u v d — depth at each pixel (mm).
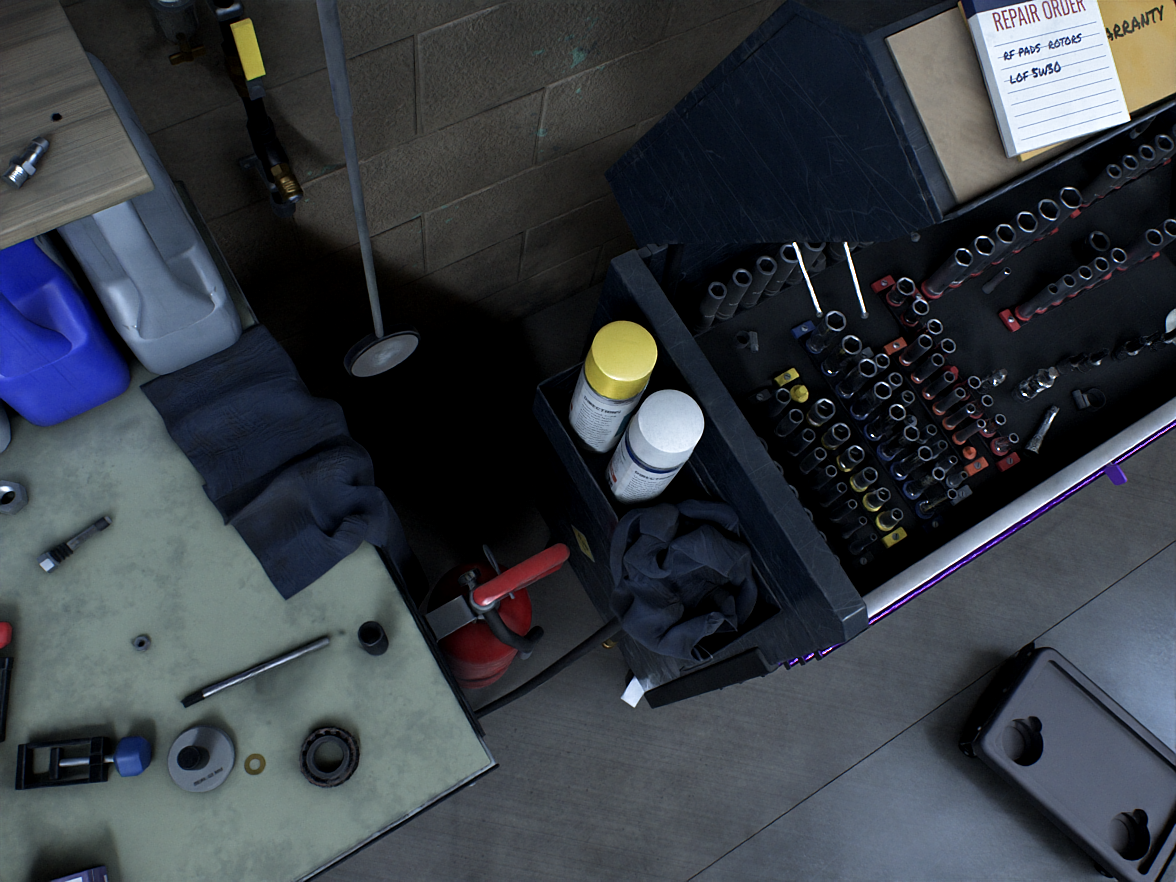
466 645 1164
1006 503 1091
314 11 1051
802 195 706
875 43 579
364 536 1017
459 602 1116
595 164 1712
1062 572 2176
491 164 1526
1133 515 2246
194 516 1018
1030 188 1283
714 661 1315
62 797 919
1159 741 1955
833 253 1189
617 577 1001
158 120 1069
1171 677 2133
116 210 811
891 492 1117
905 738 2009
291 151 1238
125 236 827
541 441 2102
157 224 922
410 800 961
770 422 1117
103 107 698
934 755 2006
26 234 672
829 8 605
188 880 912
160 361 1026
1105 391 1200
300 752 946
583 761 1907
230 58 978
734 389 1130
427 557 1990
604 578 1656
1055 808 1883
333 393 1980
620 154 1729
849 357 1091
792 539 922
